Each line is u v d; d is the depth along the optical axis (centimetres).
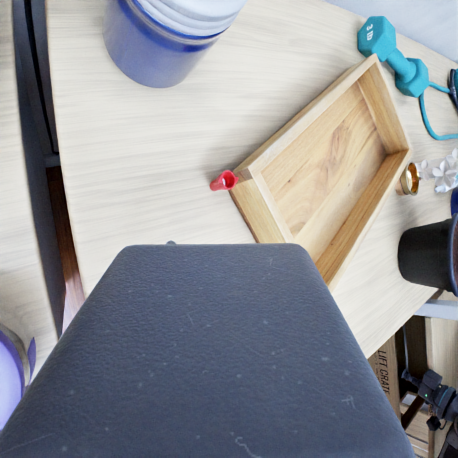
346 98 40.8
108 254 24.0
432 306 61.3
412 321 97.5
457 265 40.1
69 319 93.8
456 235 40.5
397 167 40.5
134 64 23.2
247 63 32.8
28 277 24.6
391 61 46.2
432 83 60.8
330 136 38.1
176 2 16.7
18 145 24.5
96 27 24.1
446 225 41.0
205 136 29.5
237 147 31.5
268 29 35.0
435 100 63.3
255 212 28.7
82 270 22.9
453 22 55.9
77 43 23.2
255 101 33.1
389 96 40.4
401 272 47.7
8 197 23.9
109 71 24.6
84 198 23.2
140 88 26.1
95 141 23.9
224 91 31.0
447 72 71.0
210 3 17.6
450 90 67.3
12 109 24.2
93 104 23.8
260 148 30.5
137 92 26.0
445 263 39.4
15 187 24.3
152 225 26.2
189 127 28.6
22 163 24.7
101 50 24.3
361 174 41.4
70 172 22.7
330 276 31.4
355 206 39.8
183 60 22.6
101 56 24.3
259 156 26.5
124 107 25.3
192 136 28.7
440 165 48.5
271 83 34.6
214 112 30.2
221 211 30.0
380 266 44.8
